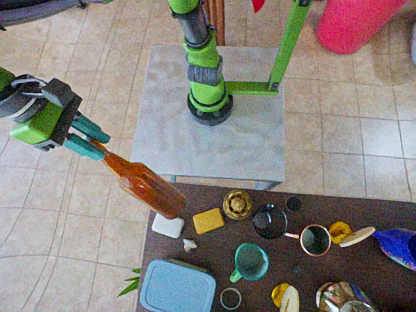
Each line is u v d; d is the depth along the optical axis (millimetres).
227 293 655
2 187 1610
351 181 1481
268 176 747
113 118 1712
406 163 1490
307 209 709
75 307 1364
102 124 1704
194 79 613
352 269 651
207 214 691
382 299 630
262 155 768
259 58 876
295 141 1580
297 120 1622
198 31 450
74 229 1496
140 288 671
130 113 1715
